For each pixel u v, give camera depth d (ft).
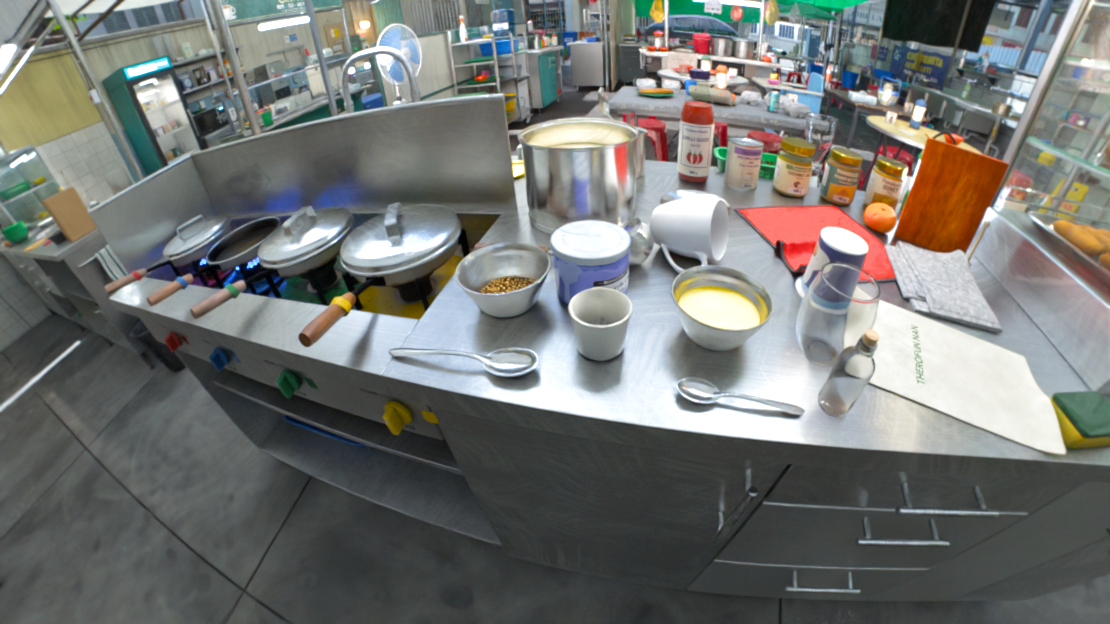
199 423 4.676
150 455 4.192
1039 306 1.314
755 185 2.505
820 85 8.587
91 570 2.829
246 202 2.992
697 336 1.386
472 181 2.367
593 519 2.078
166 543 3.242
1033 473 0.896
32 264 4.884
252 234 2.687
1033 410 0.978
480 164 2.277
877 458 1.062
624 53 19.851
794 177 2.331
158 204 2.576
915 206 1.849
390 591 3.136
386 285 1.914
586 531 2.234
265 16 7.887
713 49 14.001
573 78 19.963
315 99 11.255
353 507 3.814
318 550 3.408
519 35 15.331
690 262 1.885
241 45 12.453
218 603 2.829
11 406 4.934
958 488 1.194
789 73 21.201
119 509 3.490
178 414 4.806
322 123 2.293
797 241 1.876
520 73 13.225
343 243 2.020
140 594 2.741
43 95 6.697
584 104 17.322
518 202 2.511
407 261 1.833
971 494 1.198
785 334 1.474
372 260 1.827
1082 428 0.800
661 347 1.479
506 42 11.813
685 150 2.490
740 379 1.330
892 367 1.270
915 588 2.034
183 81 10.766
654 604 2.968
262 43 14.051
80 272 4.176
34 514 3.244
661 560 2.331
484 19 21.496
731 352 1.430
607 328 1.320
